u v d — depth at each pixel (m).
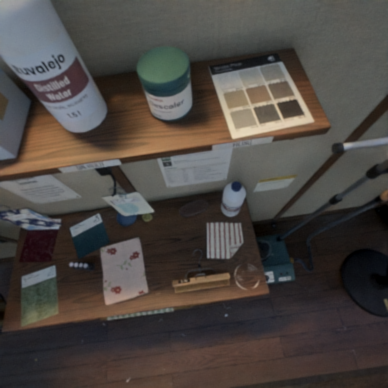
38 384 1.535
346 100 0.649
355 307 1.597
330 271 1.698
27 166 0.391
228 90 0.429
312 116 0.395
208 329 1.600
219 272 0.968
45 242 1.067
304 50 0.488
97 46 0.424
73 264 0.951
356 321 1.564
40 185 0.854
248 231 1.029
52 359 1.587
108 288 0.946
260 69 0.446
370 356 1.483
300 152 0.887
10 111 0.396
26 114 0.434
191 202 1.054
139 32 0.411
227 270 0.969
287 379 1.462
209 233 1.035
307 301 1.630
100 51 0.433
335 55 0.509
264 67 0.446
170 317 1.644
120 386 1.503
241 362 1.513
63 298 0.966
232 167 0.927
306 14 0.421
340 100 0.646
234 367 1.505
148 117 0.417
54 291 0.977
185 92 0.368
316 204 1.575
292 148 0.852
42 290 0.982
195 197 1.111
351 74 0.565
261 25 0.428
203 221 1.061
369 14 0.436
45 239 1.073
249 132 0.388
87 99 0.362
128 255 0.999
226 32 0.432
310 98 0.411
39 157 0.397
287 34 0.451
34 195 0.919
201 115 0.412
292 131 0.386
